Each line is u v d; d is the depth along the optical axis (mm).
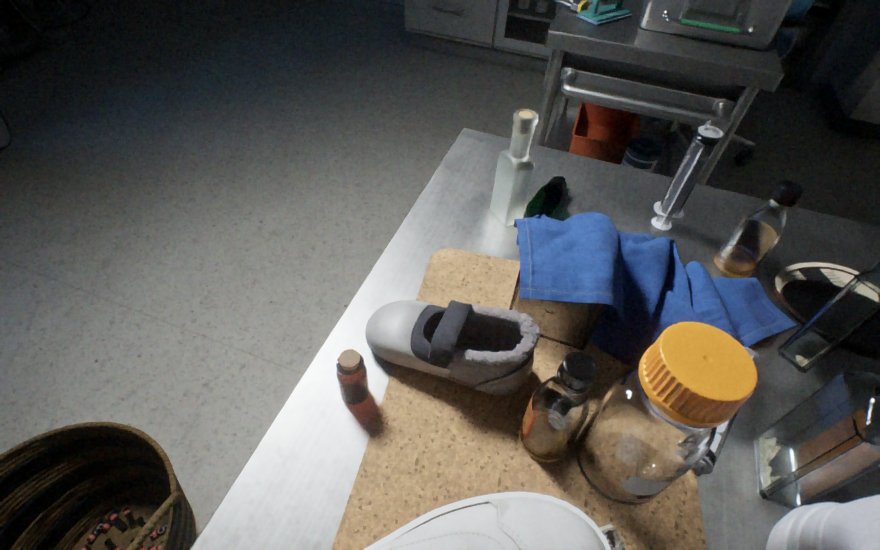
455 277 495
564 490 355
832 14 2649
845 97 2512
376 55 2934
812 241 566
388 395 401
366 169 2130
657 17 1082
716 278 503
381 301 473
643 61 1055
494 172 630
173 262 1697
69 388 1354
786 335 468
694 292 467
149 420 1301
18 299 1556
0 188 1924
